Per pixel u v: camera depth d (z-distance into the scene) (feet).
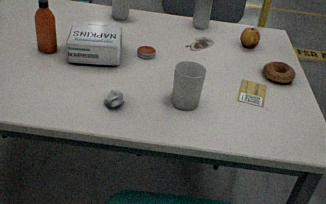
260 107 3.427
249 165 3.103
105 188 5.525
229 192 5.740
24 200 5.186
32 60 3.641
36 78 3.395
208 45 4.363
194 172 6.003
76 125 2.925
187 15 6.082
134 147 2.909
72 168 5.773
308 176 3.078
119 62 3.696
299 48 10.372
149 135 2.927
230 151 2.882
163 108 3.241
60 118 2.972
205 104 3.365
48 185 5.449
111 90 3.151
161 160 6.140
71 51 3.555
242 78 3.824
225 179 5.955
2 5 4.619
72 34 3.622
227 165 3.123
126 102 3.251
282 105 3.497
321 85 8.805
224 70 3.918
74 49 3.544
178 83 3.118
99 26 3.839
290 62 4.246
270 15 12.229
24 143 6.098
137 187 5.611
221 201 3.684
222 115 3.257
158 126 3.031
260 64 4.122
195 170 6.042
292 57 4.358
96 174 5.729
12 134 3.109
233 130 3.101
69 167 5.782
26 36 4.030
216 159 2.929
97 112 3.089
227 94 3.543
